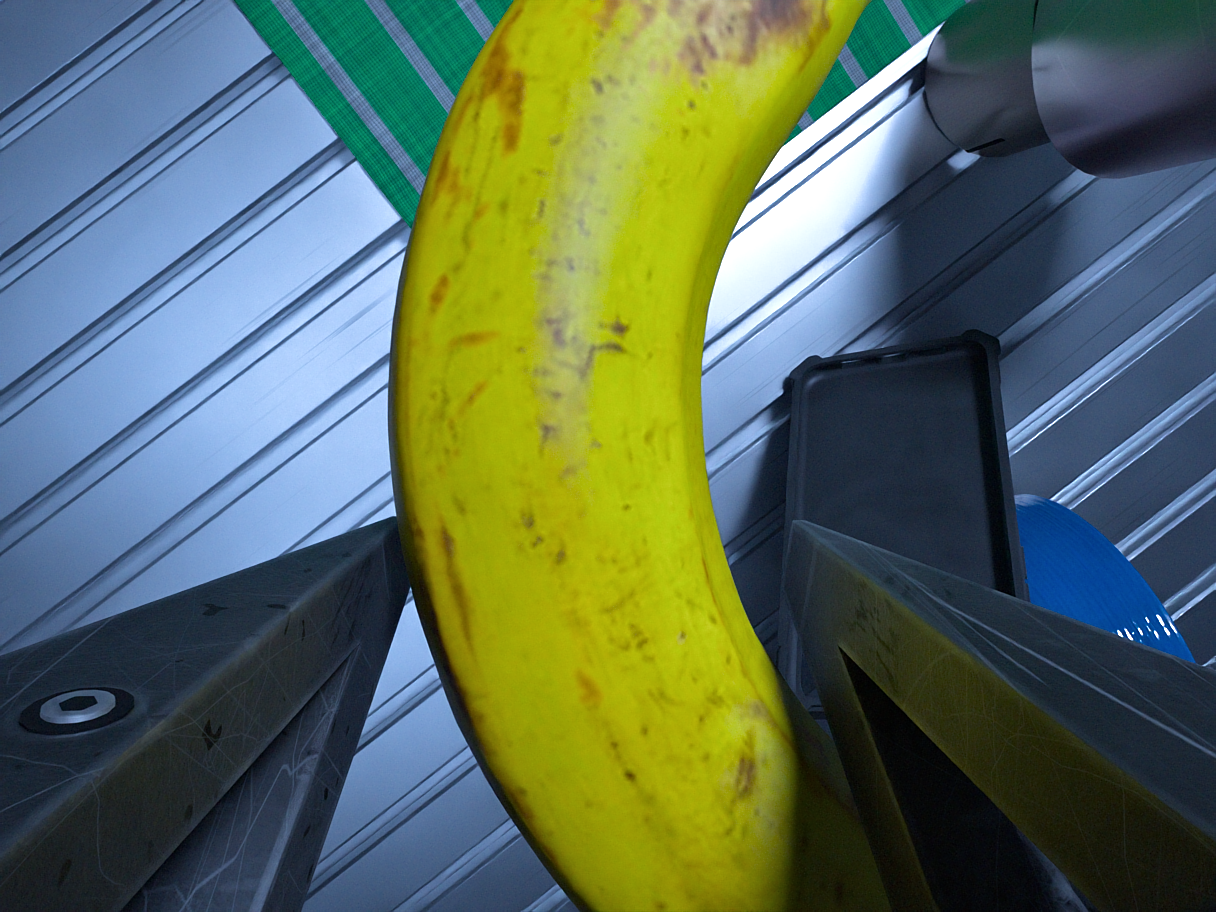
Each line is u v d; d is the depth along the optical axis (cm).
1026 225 41.6
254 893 7.4
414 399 8.8
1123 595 30.3
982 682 6.6
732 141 9.3
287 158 36.6
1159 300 42.0
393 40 36.3
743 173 9.7
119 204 36.1
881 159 39.5
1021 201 40.6
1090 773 5.5
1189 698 6.1
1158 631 29.7
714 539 9.9
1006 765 6.4
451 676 9.0
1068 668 6.6
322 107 36.3
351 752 9.3
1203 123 25.0
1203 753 5.4
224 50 35.8
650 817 8.7
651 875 8.8
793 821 9.1
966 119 37.5
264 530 38.4
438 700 40.3
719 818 8.8
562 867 9.0
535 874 42.0
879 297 40.4
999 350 36.3
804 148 39.1
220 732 6.3
